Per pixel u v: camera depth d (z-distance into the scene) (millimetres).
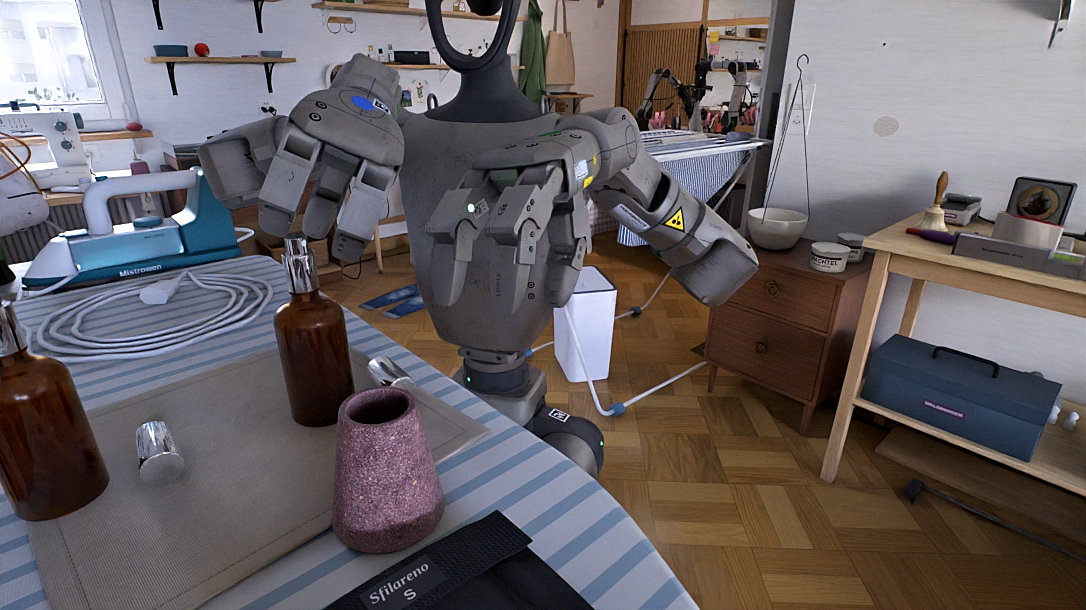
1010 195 1616
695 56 4384
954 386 1410
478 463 421
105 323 645
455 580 293
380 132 431
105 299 698
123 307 689
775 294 1853
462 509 376
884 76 1779
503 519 340
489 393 757
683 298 3110
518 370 766
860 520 1569
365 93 460
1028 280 1204
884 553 1459
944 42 1639
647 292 3191
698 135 2330
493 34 3991
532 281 661
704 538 1508
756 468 1777
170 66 2790
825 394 1885
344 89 448
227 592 313
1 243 2463
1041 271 1201
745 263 526
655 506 1619
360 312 2900
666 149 1978
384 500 330
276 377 532
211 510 370
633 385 2245
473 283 673
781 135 2077
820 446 1883
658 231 495
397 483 331
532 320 686
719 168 2217
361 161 434
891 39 1738
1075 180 1501
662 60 4614
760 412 2071
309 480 399
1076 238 1450
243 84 3036
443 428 459
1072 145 1487
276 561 334
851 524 1555
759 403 2128
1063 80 1467
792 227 1859
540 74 4166
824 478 1719
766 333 1915
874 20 1758
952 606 1310
